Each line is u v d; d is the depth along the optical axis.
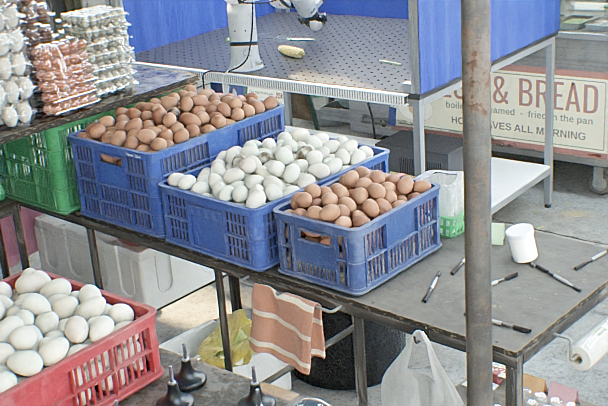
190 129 3.130
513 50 4.550
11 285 2.244
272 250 2.844
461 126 5.587
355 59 4.624
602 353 2.488
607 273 2.667
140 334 2.023
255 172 2.991
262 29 5.435
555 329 2.449
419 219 2.818
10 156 3.456
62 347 1.879
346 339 3.623
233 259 2.873
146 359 2.109
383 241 2.678
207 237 2.935
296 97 6.462
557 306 2.515
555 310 2.496
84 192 3.303
